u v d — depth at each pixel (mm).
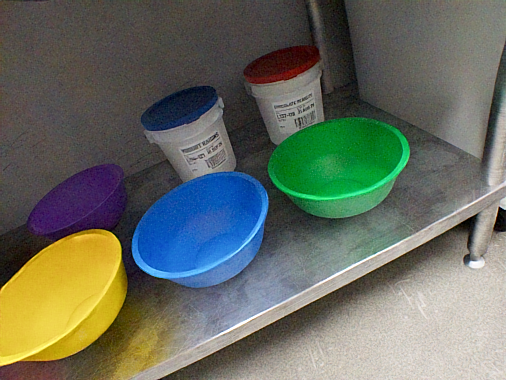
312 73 699
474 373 524
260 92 723
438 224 498
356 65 888
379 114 791
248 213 593
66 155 894
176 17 808
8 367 525
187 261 573
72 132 868
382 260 497
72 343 435
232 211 616
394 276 705
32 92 785
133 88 863
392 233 506
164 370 460
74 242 587
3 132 808
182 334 478
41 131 839
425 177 578
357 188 604
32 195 918
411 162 621
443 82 619
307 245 538
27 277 552
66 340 422
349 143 630
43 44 741
